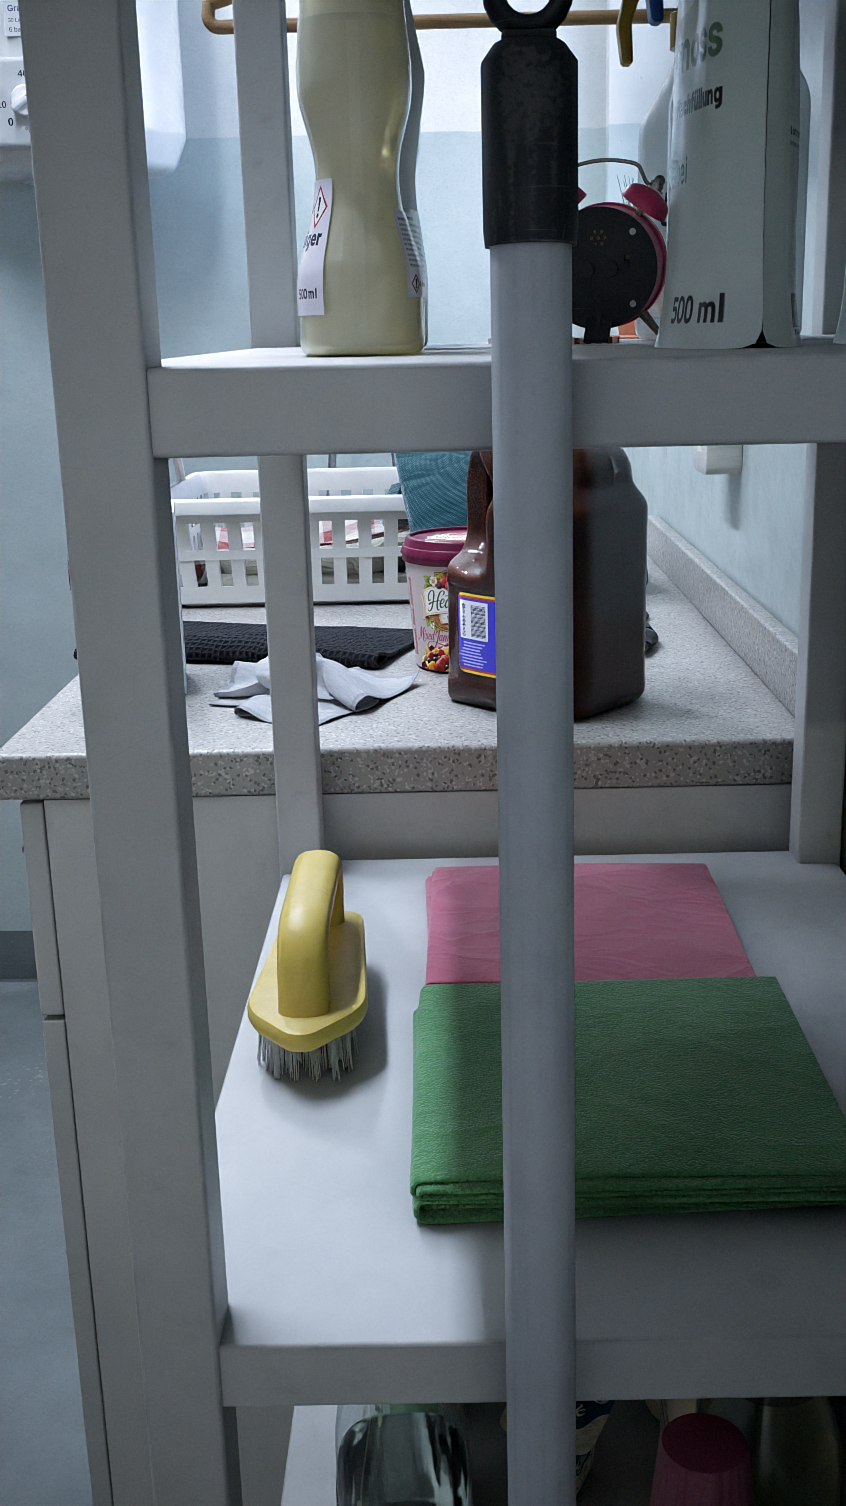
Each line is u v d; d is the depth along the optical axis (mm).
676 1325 569
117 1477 1242
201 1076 537
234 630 1483
